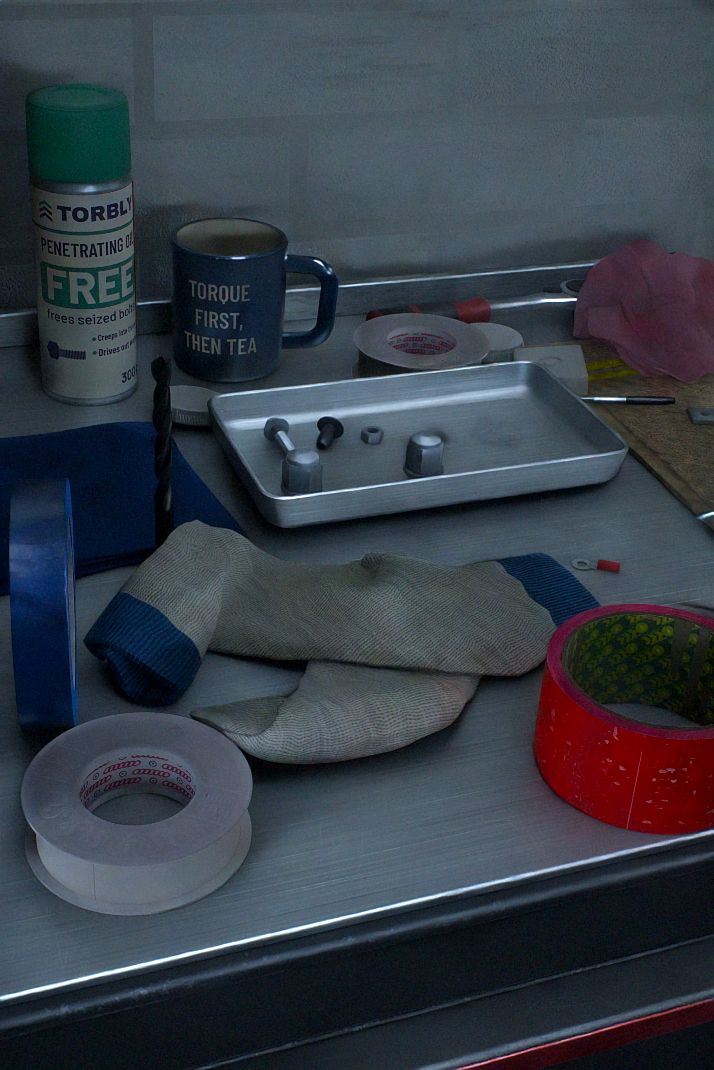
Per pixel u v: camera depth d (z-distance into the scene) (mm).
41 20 1005
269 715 699
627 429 993
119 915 598
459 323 1075
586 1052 654
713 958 686
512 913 626
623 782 645
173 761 646
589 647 708
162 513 792
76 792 619
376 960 617
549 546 865
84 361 972
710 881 671
